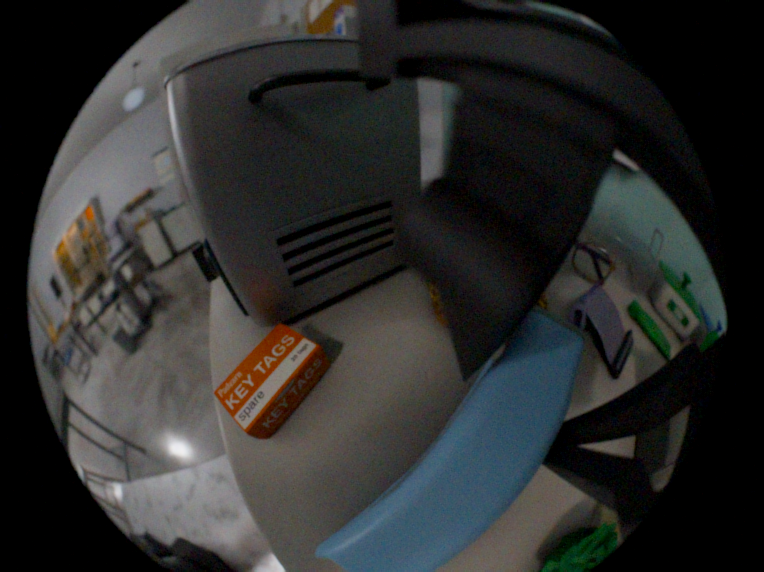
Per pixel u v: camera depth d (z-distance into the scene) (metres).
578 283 0.179
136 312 1.336
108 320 1.530
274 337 0.130
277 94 0.070
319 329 0.166
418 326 0.161
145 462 0.454
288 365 0.114
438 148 0.504
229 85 0.052
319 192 0.119
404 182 0.149
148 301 1.661
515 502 0.059
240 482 0.076
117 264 1.009
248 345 0.157
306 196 0.116
